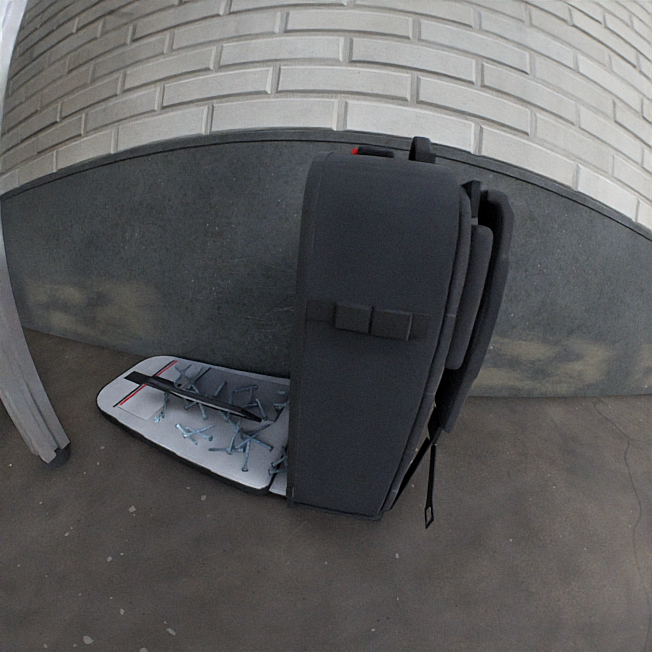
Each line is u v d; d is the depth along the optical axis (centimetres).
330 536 22.8
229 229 40.6
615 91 20.8
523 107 27.9
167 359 48.2
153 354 51.5
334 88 30.9
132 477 25.1
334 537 22.7
